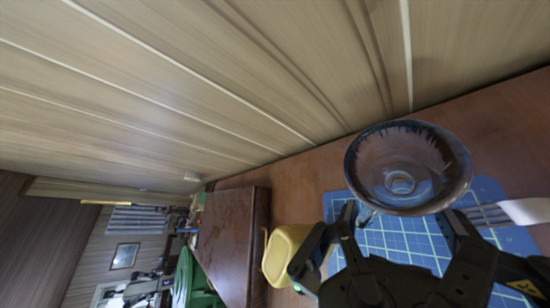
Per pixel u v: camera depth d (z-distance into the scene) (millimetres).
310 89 178
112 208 3361
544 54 105
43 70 140
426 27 100
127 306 1682
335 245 197
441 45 111
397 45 116
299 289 86
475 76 135
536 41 97
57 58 128
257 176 477
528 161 102
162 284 1966
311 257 96
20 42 110
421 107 190
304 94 187
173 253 3762
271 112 227
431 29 101
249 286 269
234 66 149
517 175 105
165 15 101
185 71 153
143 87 174
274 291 282
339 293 66
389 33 108
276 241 145
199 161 493
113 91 178
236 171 609
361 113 216
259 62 144
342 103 198
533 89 107
